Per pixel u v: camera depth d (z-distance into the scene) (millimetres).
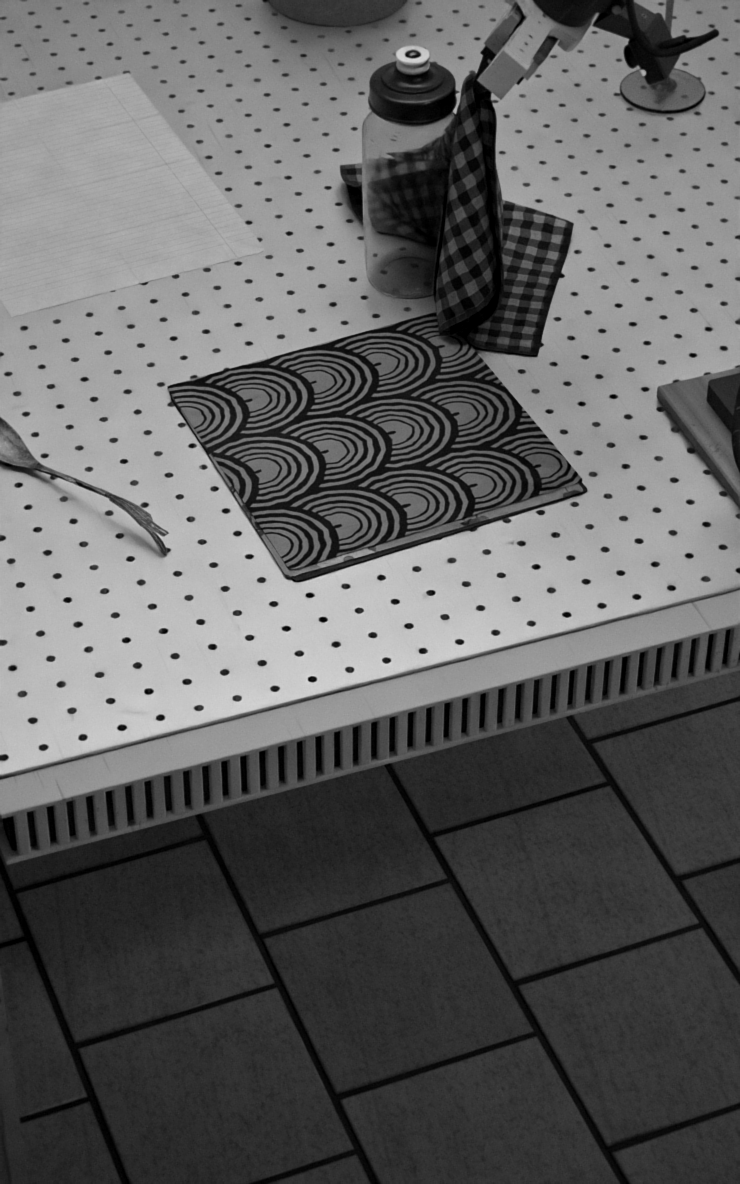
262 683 1674
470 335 1956
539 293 2000
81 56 2271
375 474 1830
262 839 2627
